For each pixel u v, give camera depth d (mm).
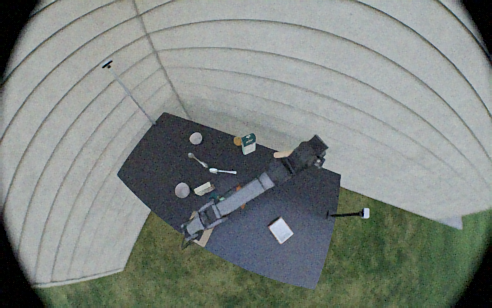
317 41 456
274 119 1066
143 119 1012
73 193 470
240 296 937
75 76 346
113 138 776
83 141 524
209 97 1135
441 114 291
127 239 1033
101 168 709
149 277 951
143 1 425
